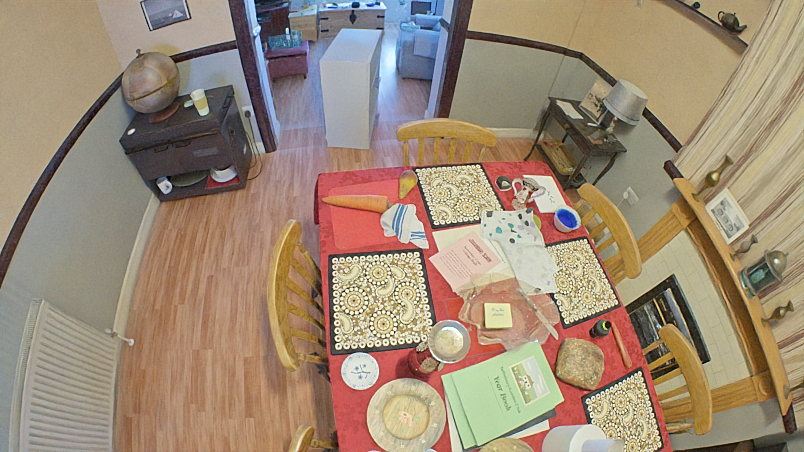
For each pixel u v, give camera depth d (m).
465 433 0.649
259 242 1.813
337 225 1.015
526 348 0.784
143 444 1.001
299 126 2.536
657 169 1.468
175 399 1.192
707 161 0.879
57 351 0.711
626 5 1.318
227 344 1.420
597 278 0.951
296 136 2.449
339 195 1.094
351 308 0.847
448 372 0.758
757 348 0.585
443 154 2.416
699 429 0.557
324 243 0.973
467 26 1.704
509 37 1.802
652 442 0.589
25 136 0.651
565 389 0.726
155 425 1.082
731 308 0.754
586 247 1.031
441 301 0.882
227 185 1.950
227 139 1.682
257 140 2.205
